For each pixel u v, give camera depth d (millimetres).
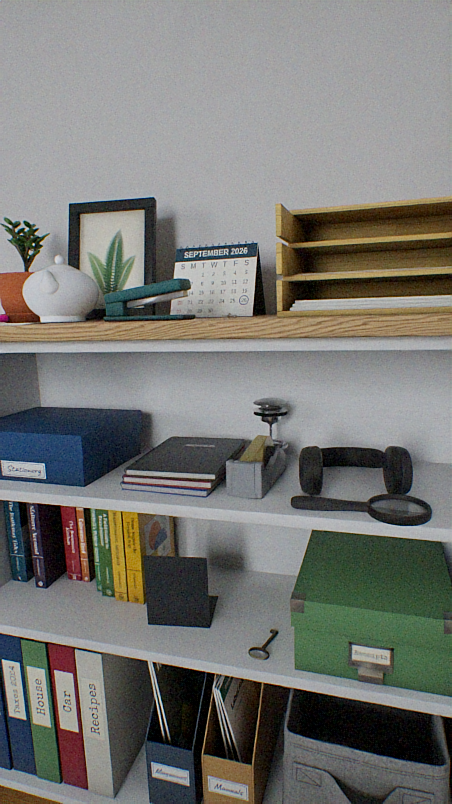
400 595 734
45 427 881
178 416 1032
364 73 842
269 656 782
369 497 750
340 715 1025
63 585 1014
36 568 1000
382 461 853
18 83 1022
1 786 1025
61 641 859
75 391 1092
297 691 952
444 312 635
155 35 927
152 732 899
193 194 962
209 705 929
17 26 1000
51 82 1002
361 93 849
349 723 1024
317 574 798
